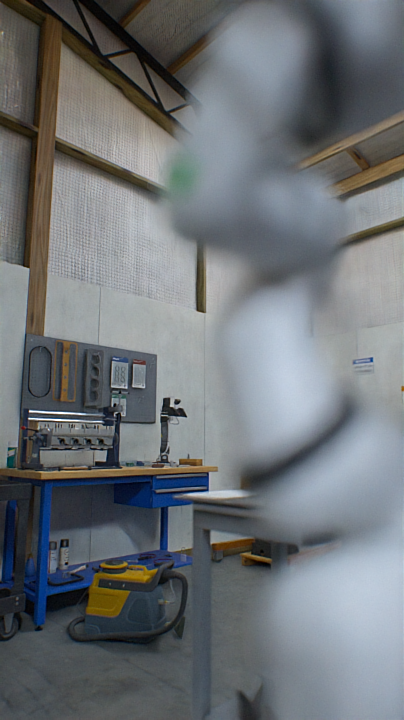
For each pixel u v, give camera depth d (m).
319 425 0.323
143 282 4.619
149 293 4.657
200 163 0.315
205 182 0.312
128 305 4.322
